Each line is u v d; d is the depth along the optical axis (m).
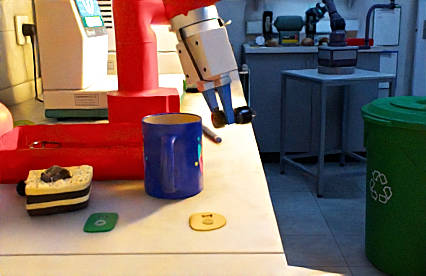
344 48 3.164
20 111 1.265
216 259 0.485
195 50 0.772
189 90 1.585
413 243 2.080
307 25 3.947
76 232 0.550
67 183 0.590
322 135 3.033
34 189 0.578
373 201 2.208
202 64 0.766
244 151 0.867
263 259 0.484
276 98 3.699
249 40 4.149
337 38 3.190
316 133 3.754
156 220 0.579
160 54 1.500
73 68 1.097
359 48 3.256
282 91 3.456
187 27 0.765
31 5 1.502
